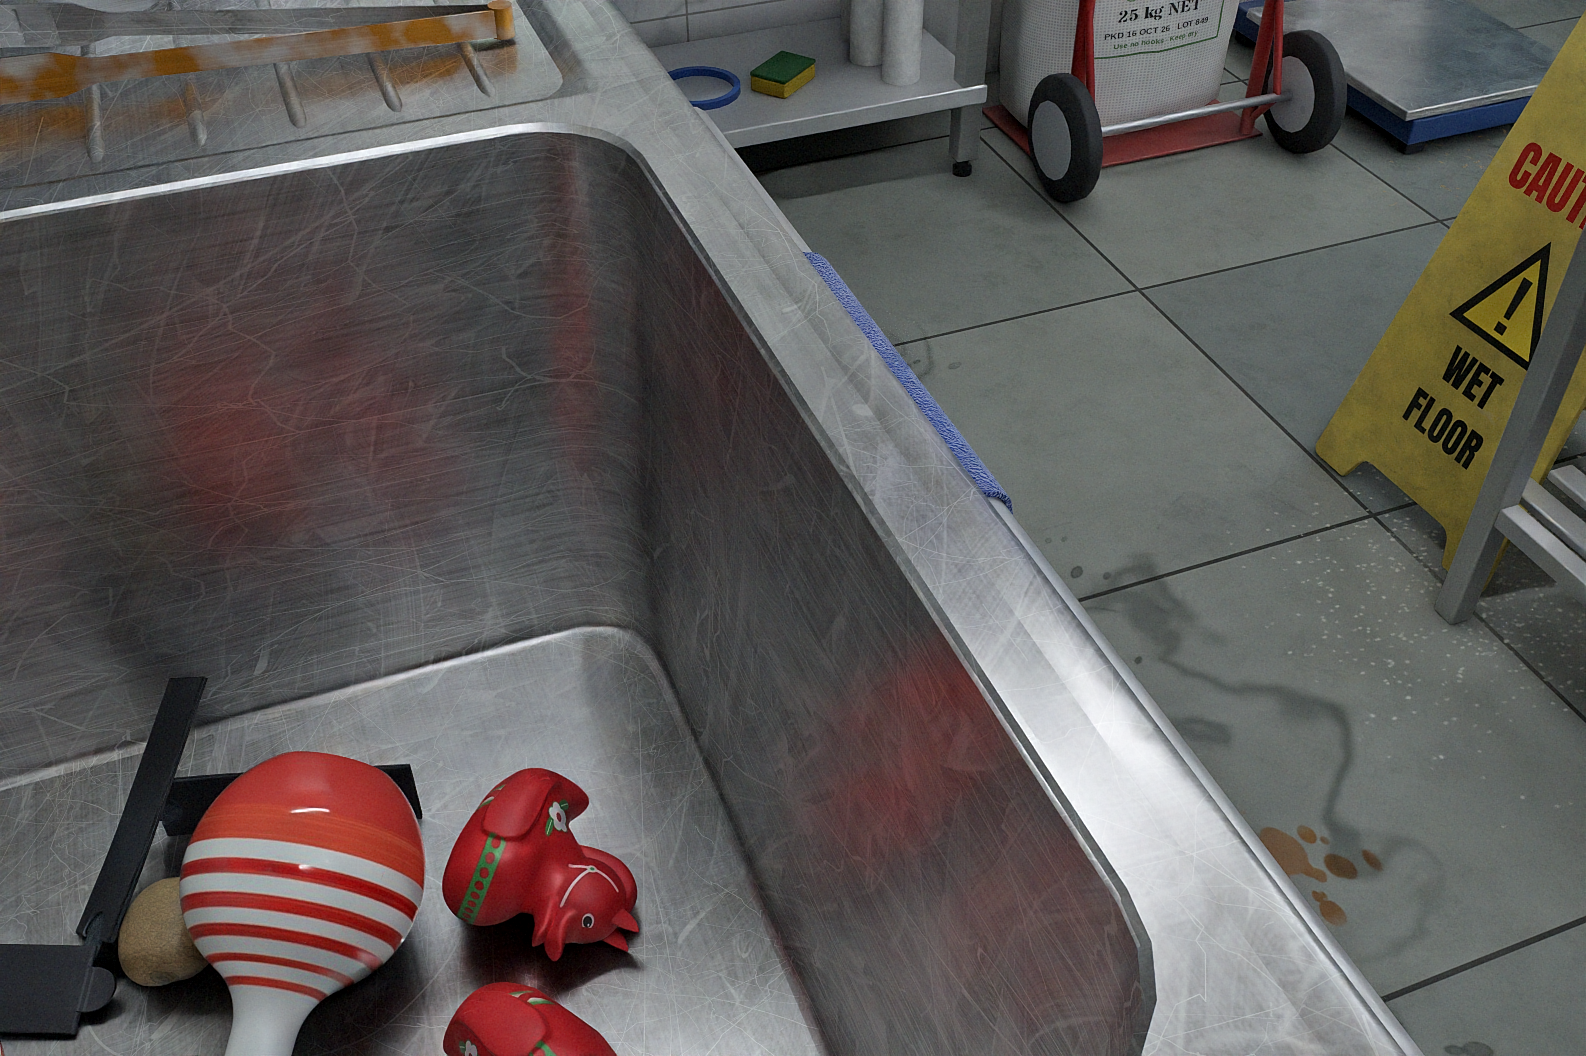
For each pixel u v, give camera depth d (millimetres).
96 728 795
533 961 711
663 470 745
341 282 696
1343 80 2394
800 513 548
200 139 686
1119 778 397
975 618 443
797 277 582
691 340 641
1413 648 1662
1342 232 2341
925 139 2580
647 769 799
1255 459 1915
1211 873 374
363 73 740
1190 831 383
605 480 808
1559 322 1434
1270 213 2386
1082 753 404
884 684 501
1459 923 1395
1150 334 2129
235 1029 641
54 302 653
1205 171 2492
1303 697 1608
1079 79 2366
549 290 737
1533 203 1627
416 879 675
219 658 797
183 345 686
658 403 724
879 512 479
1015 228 2353
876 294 2210
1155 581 1745
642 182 662
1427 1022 1318
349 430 744
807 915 665
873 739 525
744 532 627
